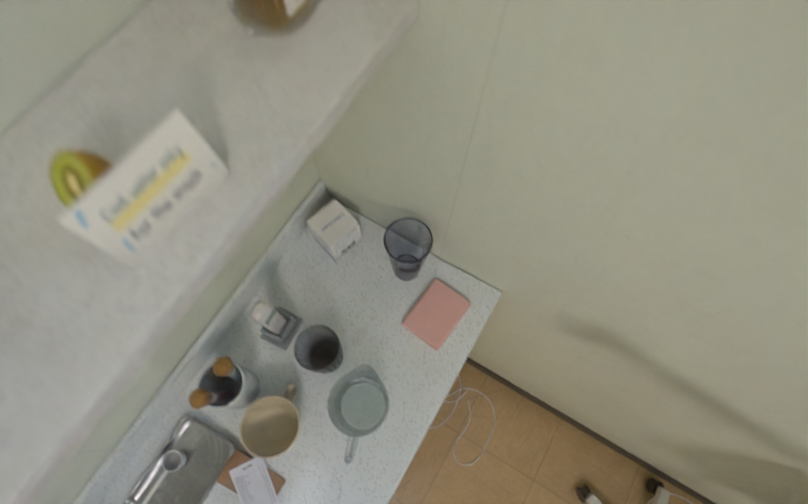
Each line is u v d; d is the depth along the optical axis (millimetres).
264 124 338
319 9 381
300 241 893
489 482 1456
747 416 736
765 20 266
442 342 805
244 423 712
